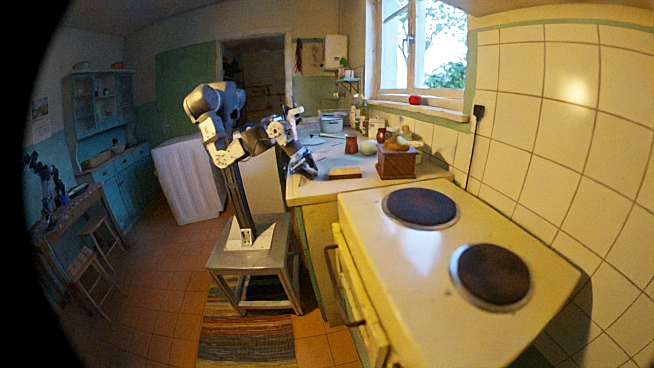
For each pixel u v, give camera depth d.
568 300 0.277
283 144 0.582
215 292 0.961
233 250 0.795
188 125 1.861
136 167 1.452
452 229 0.407
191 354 0.509
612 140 0.200
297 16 1.940
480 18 0.460
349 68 1.763
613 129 0.194
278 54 4.726
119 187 1.110
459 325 0.204
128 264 0.836
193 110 0.470
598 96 0.212
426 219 0.425
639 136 0.134
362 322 0.319
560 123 0.322
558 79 0.298
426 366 0.158
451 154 0.730
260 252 0.820
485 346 0.166
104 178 0.868
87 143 0.712
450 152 0.734
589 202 0.265
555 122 0.334
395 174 0.670
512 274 0.259
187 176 1.468
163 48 1.387
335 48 1.823
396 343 0.239
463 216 0.452
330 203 0.590
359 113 1.428
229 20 1.645
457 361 0.155
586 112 0.251
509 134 0.475
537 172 0.403
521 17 0.331
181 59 1.506
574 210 0.303
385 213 0.464
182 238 1.364
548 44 0.289
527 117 0.409
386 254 0.344
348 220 0.450
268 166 1.623
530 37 0.328
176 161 1.364
